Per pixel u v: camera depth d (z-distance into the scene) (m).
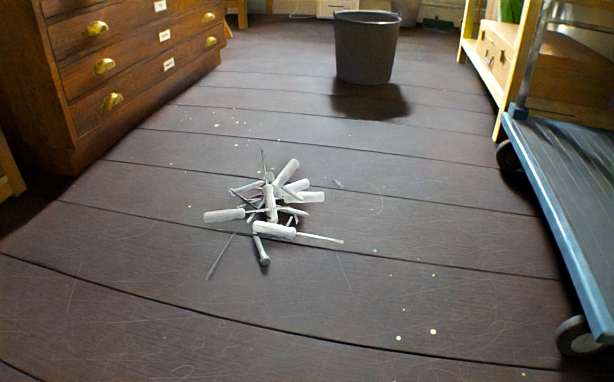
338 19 1.458
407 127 1.223
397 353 0.568
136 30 1.093
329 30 2.481
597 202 0.635
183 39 1.384
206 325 0.611
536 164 0.753
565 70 1.041
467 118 1.299
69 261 0.721
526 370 0.526
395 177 0.978
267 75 1.657
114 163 1.047
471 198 0.903
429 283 0.685
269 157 1.060
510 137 0.895
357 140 1.143
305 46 2.098
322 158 1.055
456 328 0.601
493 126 1.251
